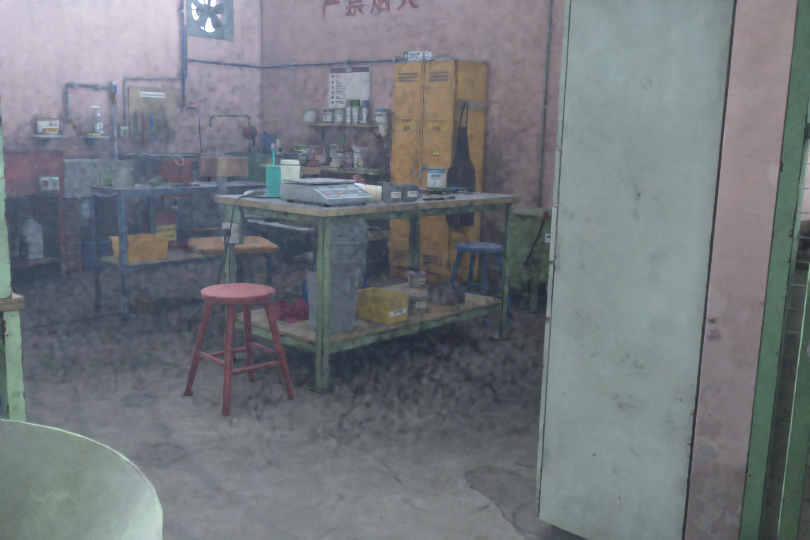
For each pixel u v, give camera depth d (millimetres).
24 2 5729
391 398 3255
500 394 3346
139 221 6648
